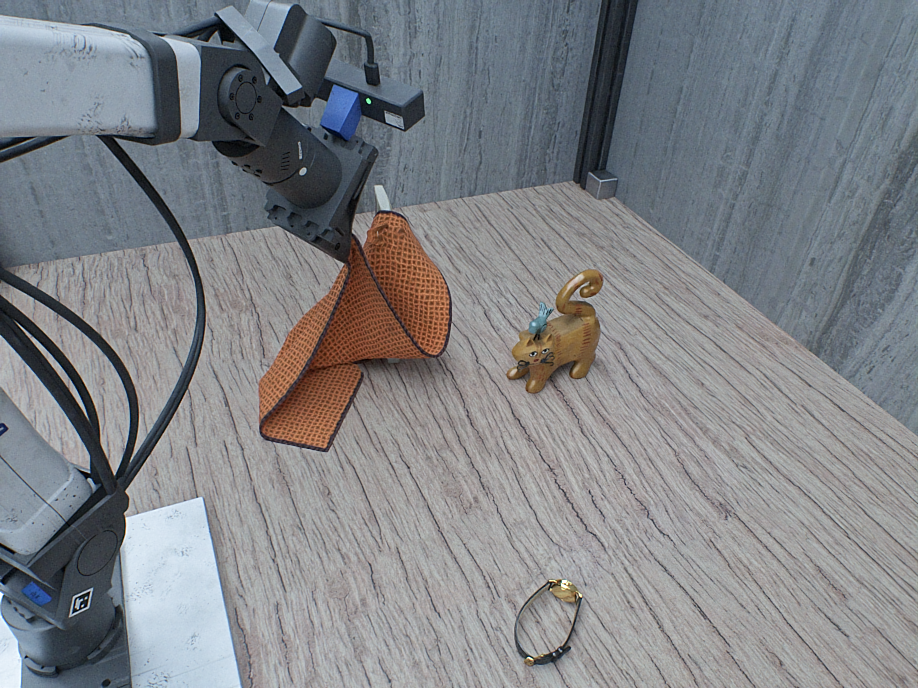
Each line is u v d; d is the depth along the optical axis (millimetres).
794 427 797
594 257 1063
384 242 734
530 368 808
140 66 400
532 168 1213
